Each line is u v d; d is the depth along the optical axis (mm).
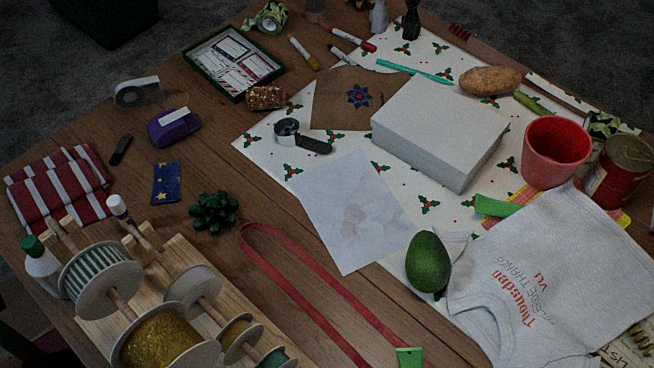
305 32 1190
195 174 976
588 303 813
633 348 775
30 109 2119
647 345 773
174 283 727
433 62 1126
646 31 2299
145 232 806
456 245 876
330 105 1058
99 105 1081
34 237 745
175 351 555
